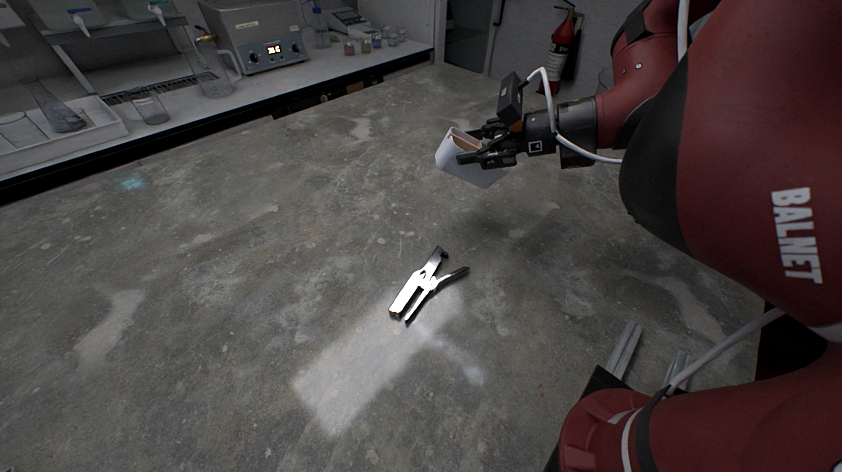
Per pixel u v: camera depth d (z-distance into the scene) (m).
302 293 0.544
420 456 0.385
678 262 0.620
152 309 0.514
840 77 0.172
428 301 0.540
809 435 0.173
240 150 0.860
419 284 0.544
